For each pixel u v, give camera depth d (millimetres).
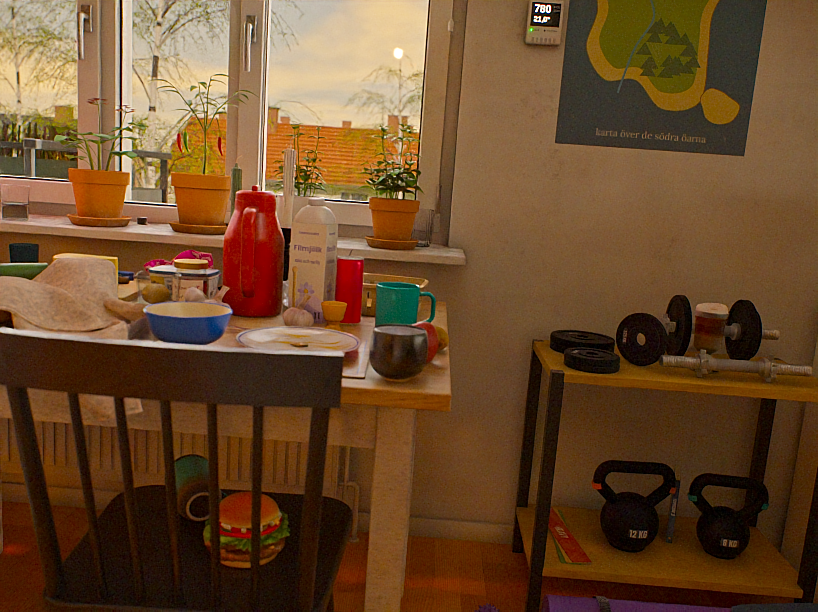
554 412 1699
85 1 2027
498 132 1975
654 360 1773
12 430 2073
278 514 1119
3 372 865
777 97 1930
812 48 1906
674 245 2007
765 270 2008
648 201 1989
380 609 1140
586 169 1982
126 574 1049
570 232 2012
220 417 1108
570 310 2049
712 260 2009
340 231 2128
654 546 1914
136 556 957
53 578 973
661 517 2090
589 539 1926
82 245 2075
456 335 2075
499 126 1972
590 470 2127
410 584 1912
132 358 845
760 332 1845
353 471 2158
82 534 2046
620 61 1930
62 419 1119
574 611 1659
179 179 1877
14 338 855
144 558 1095
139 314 1220
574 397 2092
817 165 1955
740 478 1864
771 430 2023
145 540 1147
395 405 1031
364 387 1030
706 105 1940
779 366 1721
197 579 1050
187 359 844
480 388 2099
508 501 2154
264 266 1441
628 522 1838
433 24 1999
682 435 2097
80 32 1991
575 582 1979
